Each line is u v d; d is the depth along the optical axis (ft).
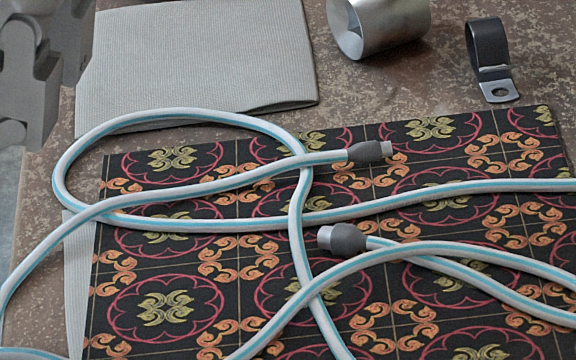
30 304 2.887
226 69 3.497
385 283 2.809
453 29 3.577
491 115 3.236
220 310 2.796
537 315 2.670
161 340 2.743
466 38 3.439
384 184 3.070
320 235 2.882
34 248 3.035
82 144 3.290
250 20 3.671
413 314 2.728
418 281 2.803
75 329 2.808
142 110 3.392
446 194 2.996
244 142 3.253
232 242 2.964
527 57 3.437
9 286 2.903
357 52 3.484
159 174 3.187
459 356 2.622
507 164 3.081
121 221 3.029
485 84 3.348
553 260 2.811
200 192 3.089
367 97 3.369
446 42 3.530
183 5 3.780
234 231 2.980
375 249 2.857
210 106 3.378
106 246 2.997
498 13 3.617
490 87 3.336
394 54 3.510
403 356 2.638
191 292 2.849
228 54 3.553
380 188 3.060
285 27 3.630
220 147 3.247
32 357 2.596
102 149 3.310
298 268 2.833
